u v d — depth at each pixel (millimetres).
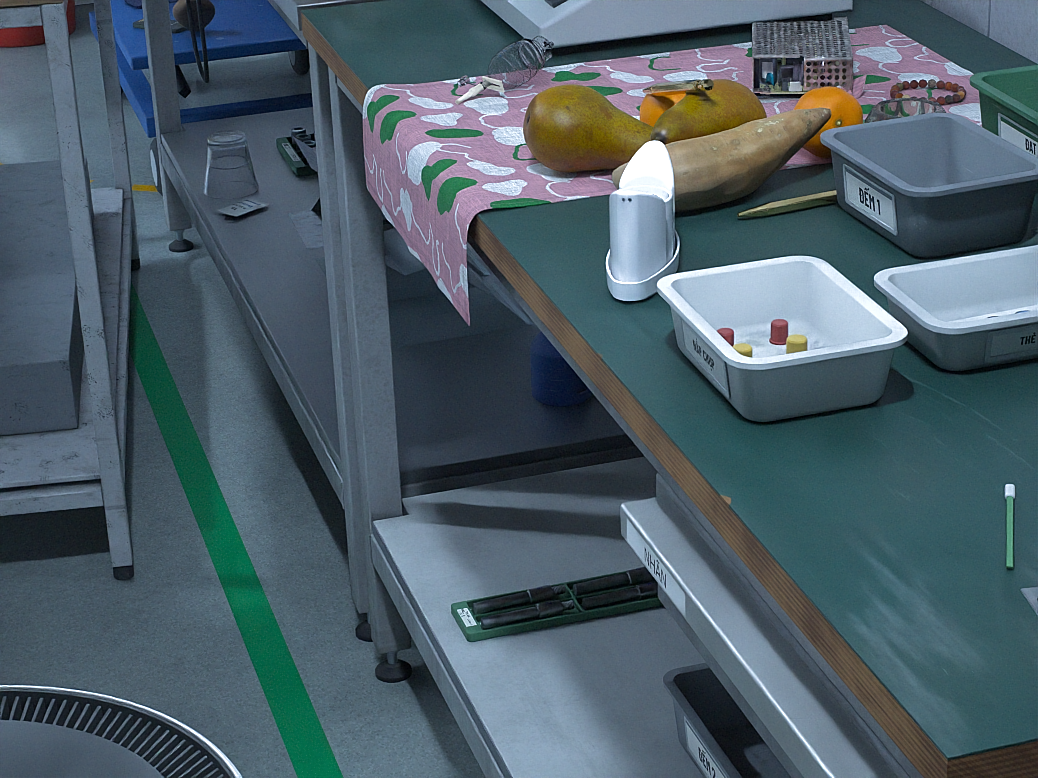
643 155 1744
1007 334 1544
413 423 2873
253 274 3351
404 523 2633
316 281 3317
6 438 3042
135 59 4111
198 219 3650
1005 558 1322
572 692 2294
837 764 1278
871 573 1312
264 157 3828
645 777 2155
